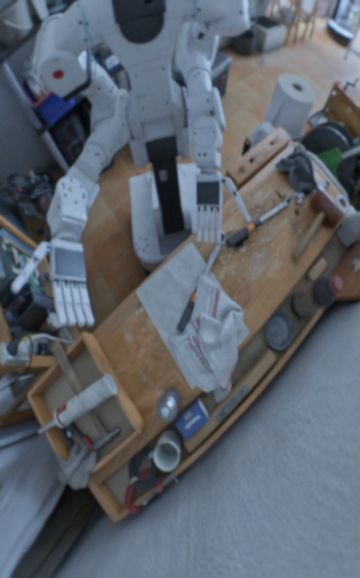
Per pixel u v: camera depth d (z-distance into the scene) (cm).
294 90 91.8
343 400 32.2
